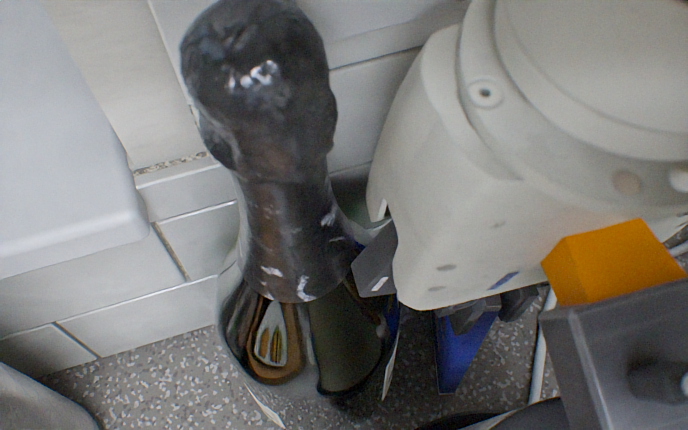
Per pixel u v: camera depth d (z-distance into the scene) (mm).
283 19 156
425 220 178
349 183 343
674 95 118
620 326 169
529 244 184
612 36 114
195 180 297
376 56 262
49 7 207
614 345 168
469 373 439
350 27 229
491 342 448
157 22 214
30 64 313
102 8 214
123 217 278
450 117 157
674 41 108
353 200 360
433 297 217
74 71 310
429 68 163
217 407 430
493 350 445
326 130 178
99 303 372
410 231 190
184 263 363
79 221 276
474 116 154
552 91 134
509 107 153
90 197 281
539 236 180
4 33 321
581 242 183
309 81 158
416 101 165
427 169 168
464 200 160
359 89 277
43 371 431
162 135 278
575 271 178
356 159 324
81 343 419
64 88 306
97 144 292
